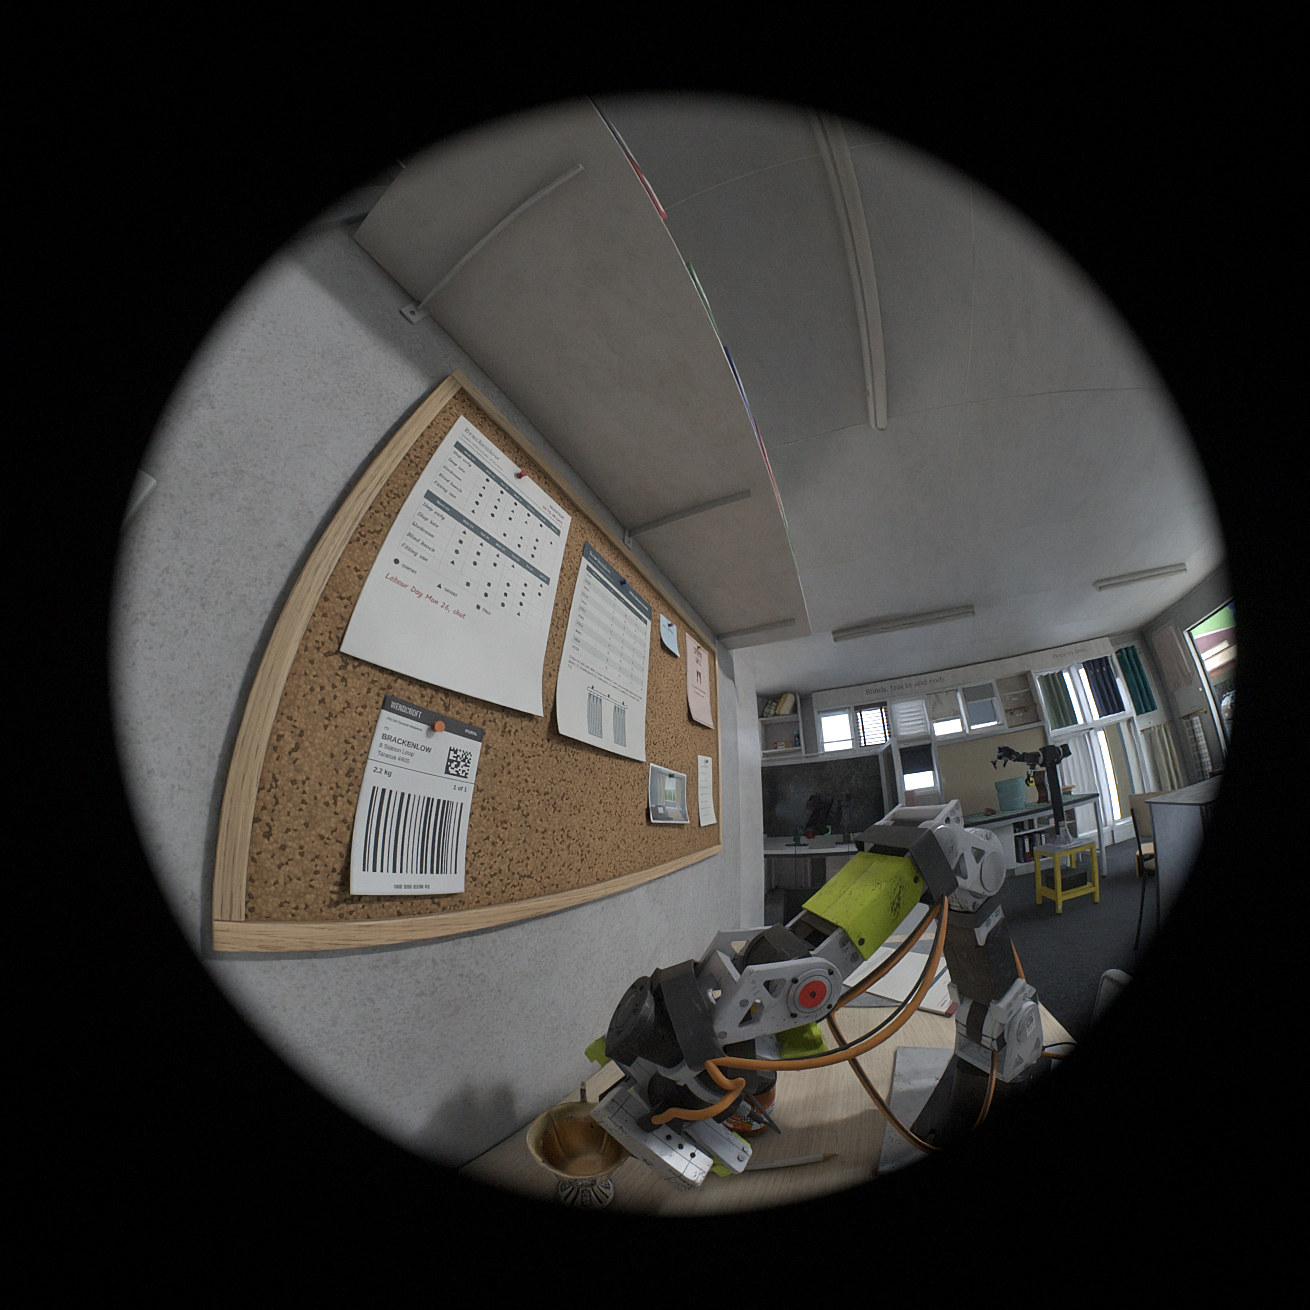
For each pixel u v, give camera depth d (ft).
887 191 1.161
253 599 0.446
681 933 1.812
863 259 1.664
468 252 0.634
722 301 2.383
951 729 10.660
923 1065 0.665
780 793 11.107
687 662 2.574
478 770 0.914
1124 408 1.904
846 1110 0.575
